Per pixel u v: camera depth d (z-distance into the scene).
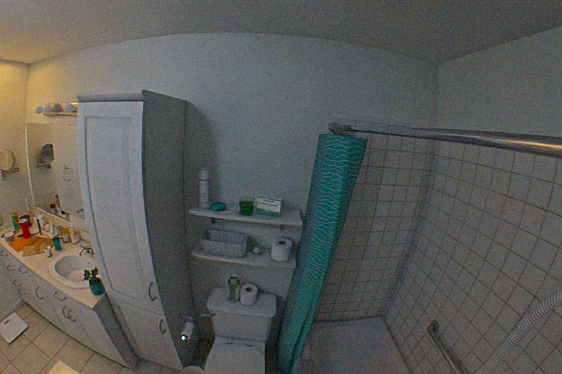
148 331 0.876
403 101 1.087
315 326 1.246
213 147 1.150
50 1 0.460
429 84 1.066
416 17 0.635
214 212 1.029
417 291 0.988
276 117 1.121
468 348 0.438
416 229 1.178
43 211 1.276
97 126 0.727
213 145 1.149
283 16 0.855
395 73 1.069
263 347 1.060
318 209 0.969
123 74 1.110
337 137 0.902
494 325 0.376
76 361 0.672
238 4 0.764
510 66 0.509
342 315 1.285
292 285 1.182
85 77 1.115
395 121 1.102
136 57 1.095
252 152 1.147
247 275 1.248
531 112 0.428
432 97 1.076
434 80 1.061
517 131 0.506
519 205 0.464
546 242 0.295
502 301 0.398
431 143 1.111
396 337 0.998
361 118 1.104
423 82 1.067
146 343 0.900
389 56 1.058
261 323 1.076
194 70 1.100
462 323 0.553
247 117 1.125
